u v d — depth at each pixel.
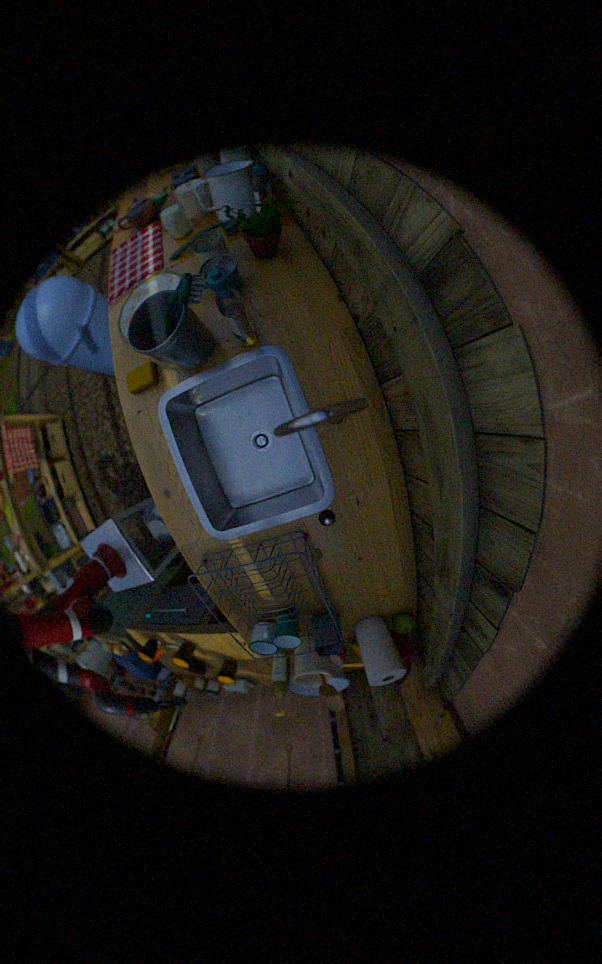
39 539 1.570
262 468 0.608
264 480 0.615
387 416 0.440
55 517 1.080
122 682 0.551
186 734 0.361
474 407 0.192
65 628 0.227
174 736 0.327
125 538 0.678
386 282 0.189
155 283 0.346
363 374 0.422
